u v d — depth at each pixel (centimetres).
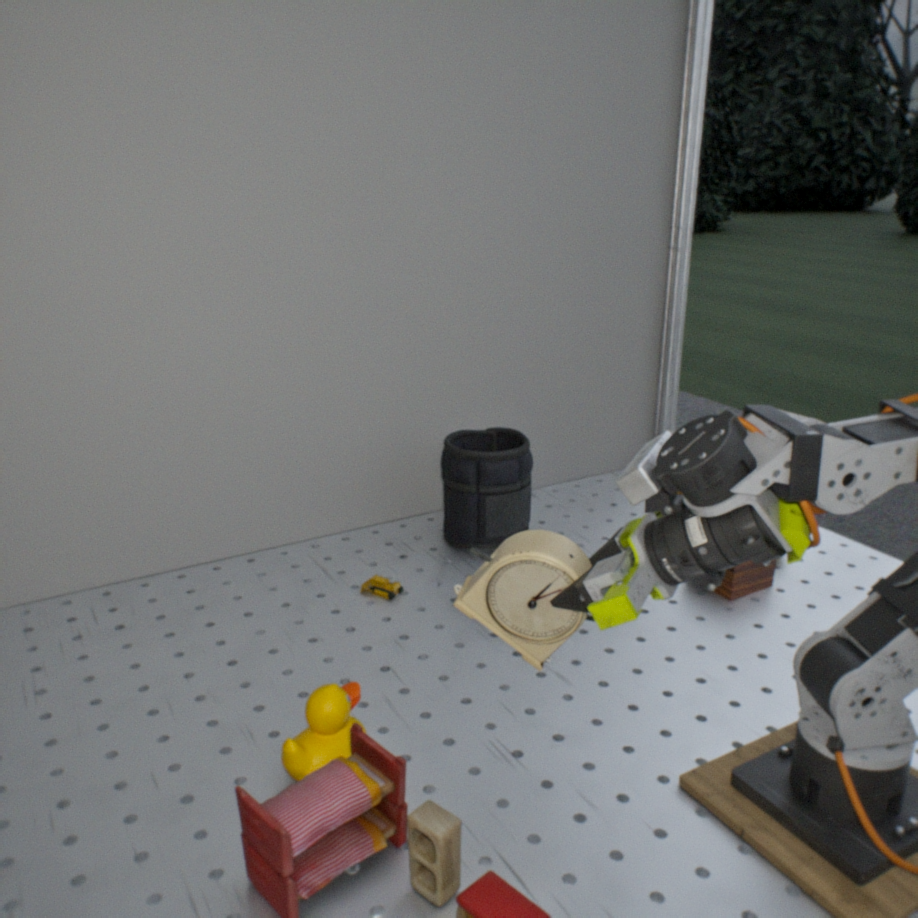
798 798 76.3
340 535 135.4
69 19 98.0
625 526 76.7
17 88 97.4
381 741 87.9
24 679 98.2
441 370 137.0
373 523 139.0
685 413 492.4
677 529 66.6
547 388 149.0
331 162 118.2
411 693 95.7
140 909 68.3
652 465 65.7
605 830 76.3
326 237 120.9
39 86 98.5
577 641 106.0
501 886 64.8
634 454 164.4
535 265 140.2
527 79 129.5
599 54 134.6
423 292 131.3
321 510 133.4
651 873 71.8
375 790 70.6
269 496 128.3
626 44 136.6
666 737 88.5
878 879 69.7
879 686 69.6
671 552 66.7
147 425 116.0
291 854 64.7
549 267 141.7
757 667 100.6
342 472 133.3
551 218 139.1
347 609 113.4
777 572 123.5
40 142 100.1
